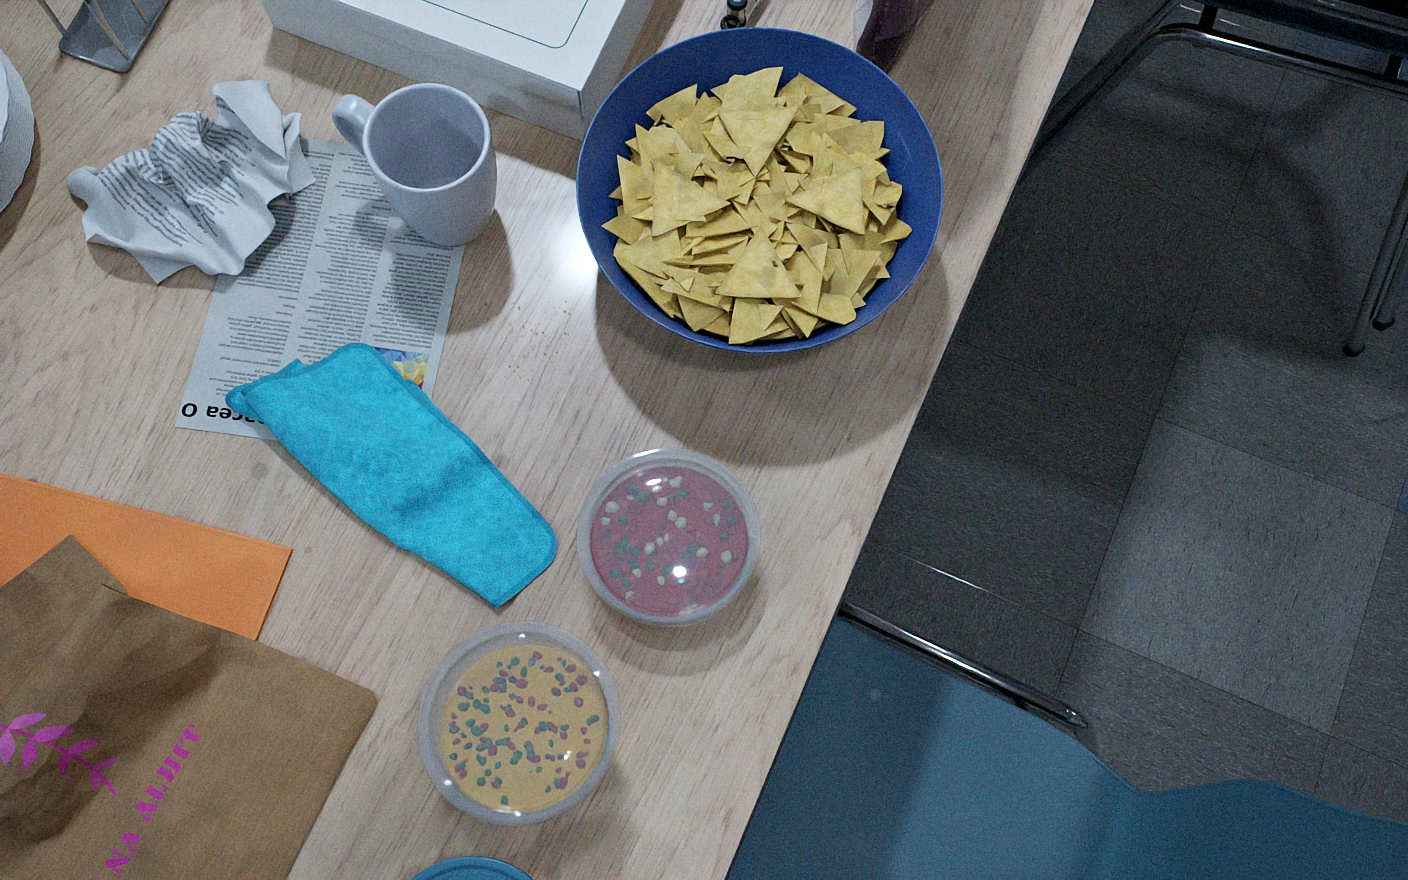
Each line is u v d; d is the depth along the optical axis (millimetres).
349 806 866
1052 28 1064
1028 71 1051
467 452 925
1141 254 1831
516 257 994
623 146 965
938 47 1057
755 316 922
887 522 1704
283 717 870
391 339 970
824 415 957
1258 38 1943
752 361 970
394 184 895
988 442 1741
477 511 923
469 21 972
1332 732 1629
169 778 856
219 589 907
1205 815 1032
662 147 958
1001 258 1827
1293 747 1622
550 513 930
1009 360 1779
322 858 856
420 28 969
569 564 919
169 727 875
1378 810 1601
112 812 856
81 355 963
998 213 1011
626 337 974
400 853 857
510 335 973
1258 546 1701
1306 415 1759
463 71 999
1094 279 1818
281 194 1004
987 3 1071
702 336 923
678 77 971
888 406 960
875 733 1170
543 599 911
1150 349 1786
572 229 1002
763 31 961
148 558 913
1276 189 1865
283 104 1032
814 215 942
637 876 854
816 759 1164
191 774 858
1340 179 1871
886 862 1141
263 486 934
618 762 877
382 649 898
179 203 994
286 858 852
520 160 1020
